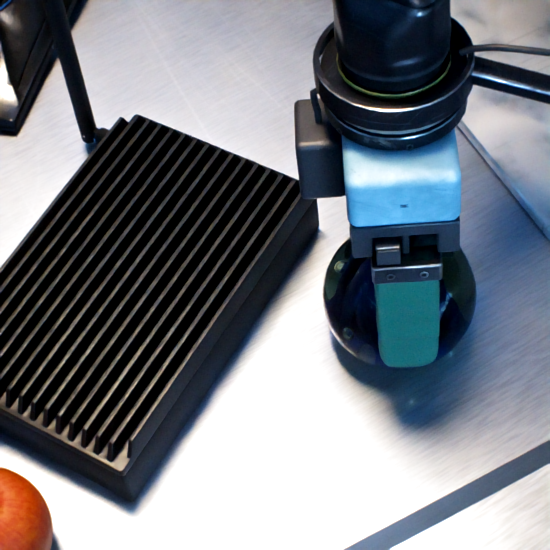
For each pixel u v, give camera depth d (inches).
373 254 25.55
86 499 28.68
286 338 30.44
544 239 31.33
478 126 32.78
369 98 23.98
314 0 35.97
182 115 34.16
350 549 27.72
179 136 31.82
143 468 28.23
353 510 28.09
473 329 30.19
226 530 28.06
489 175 32.43
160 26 35.89
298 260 31.54
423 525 28.20
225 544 27.90
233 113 34.07
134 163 31.12
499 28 34.44
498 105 33.08
